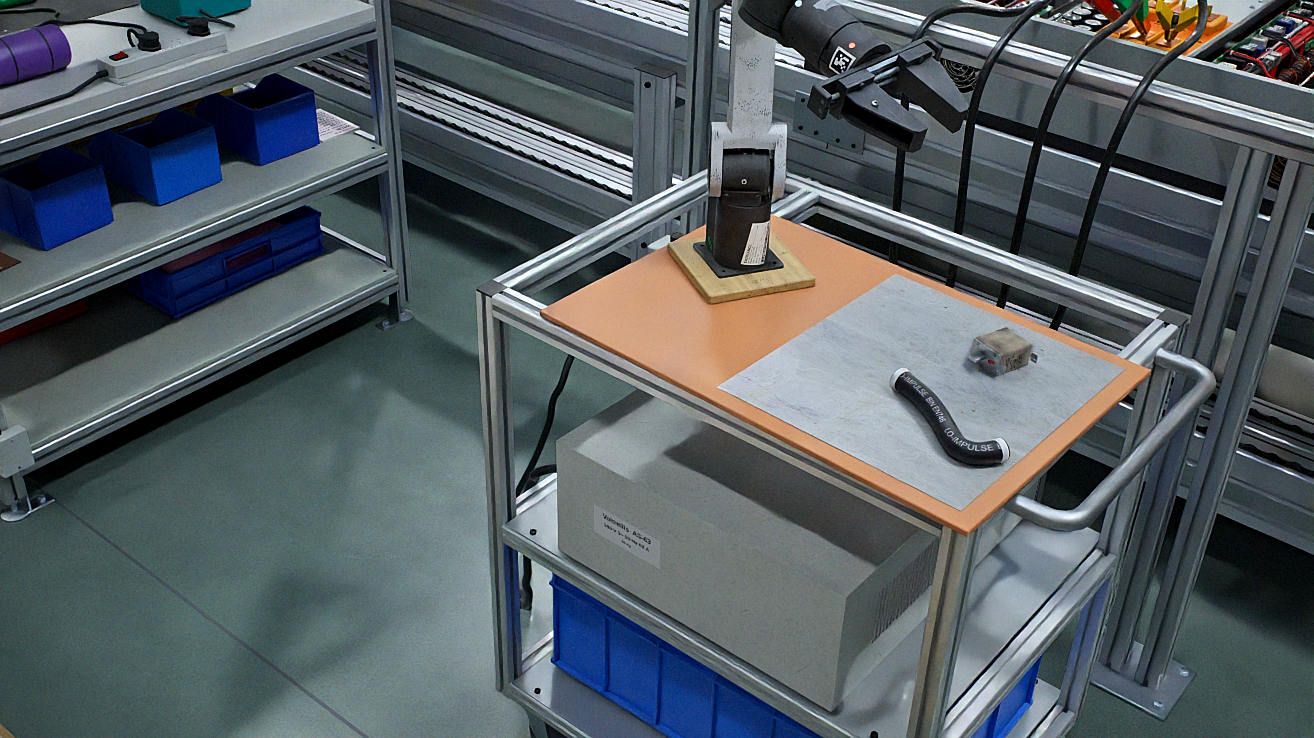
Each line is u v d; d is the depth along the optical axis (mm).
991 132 2473
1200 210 2285
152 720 2278
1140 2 2113
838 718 1687
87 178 2640
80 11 2805
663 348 1661
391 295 3262
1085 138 2381
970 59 2107
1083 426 1551
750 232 1756
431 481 2805
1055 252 3208
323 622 2471
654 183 3005
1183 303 3057
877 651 1730
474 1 3184
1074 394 1600
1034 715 2109
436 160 3511
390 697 2330
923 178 2603
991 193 2524
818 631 1638
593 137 4169
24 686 2332
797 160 3578
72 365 2863
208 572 2570
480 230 3675
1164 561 2659
